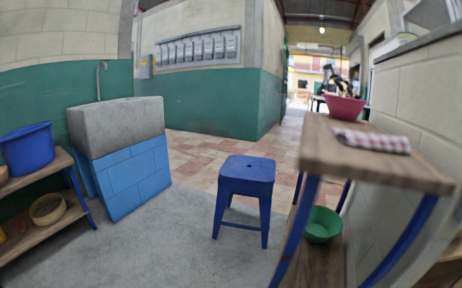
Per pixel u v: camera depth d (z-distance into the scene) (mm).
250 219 1098
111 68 1198
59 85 807
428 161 215
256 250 848
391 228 344
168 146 2432
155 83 3257
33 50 515
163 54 2860
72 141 927
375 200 519
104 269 598
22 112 565
